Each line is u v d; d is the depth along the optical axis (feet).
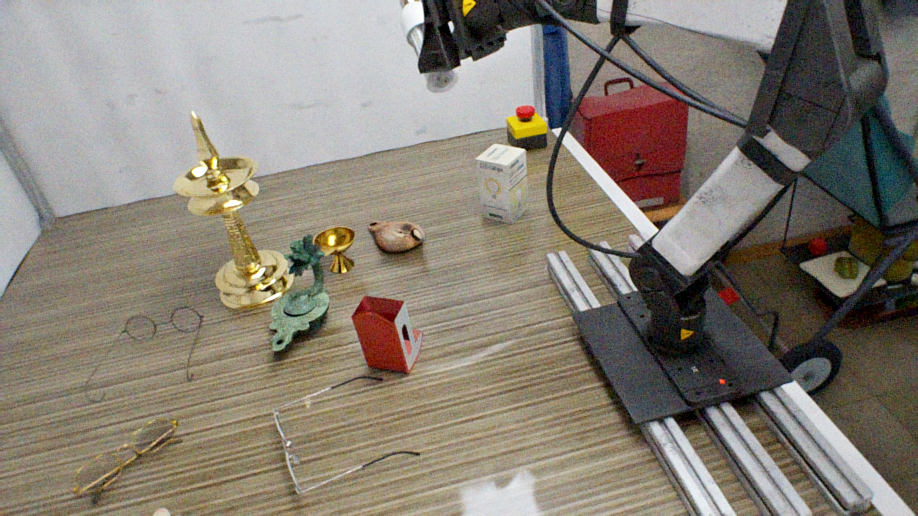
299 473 2.407
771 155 1.793
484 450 2.404
